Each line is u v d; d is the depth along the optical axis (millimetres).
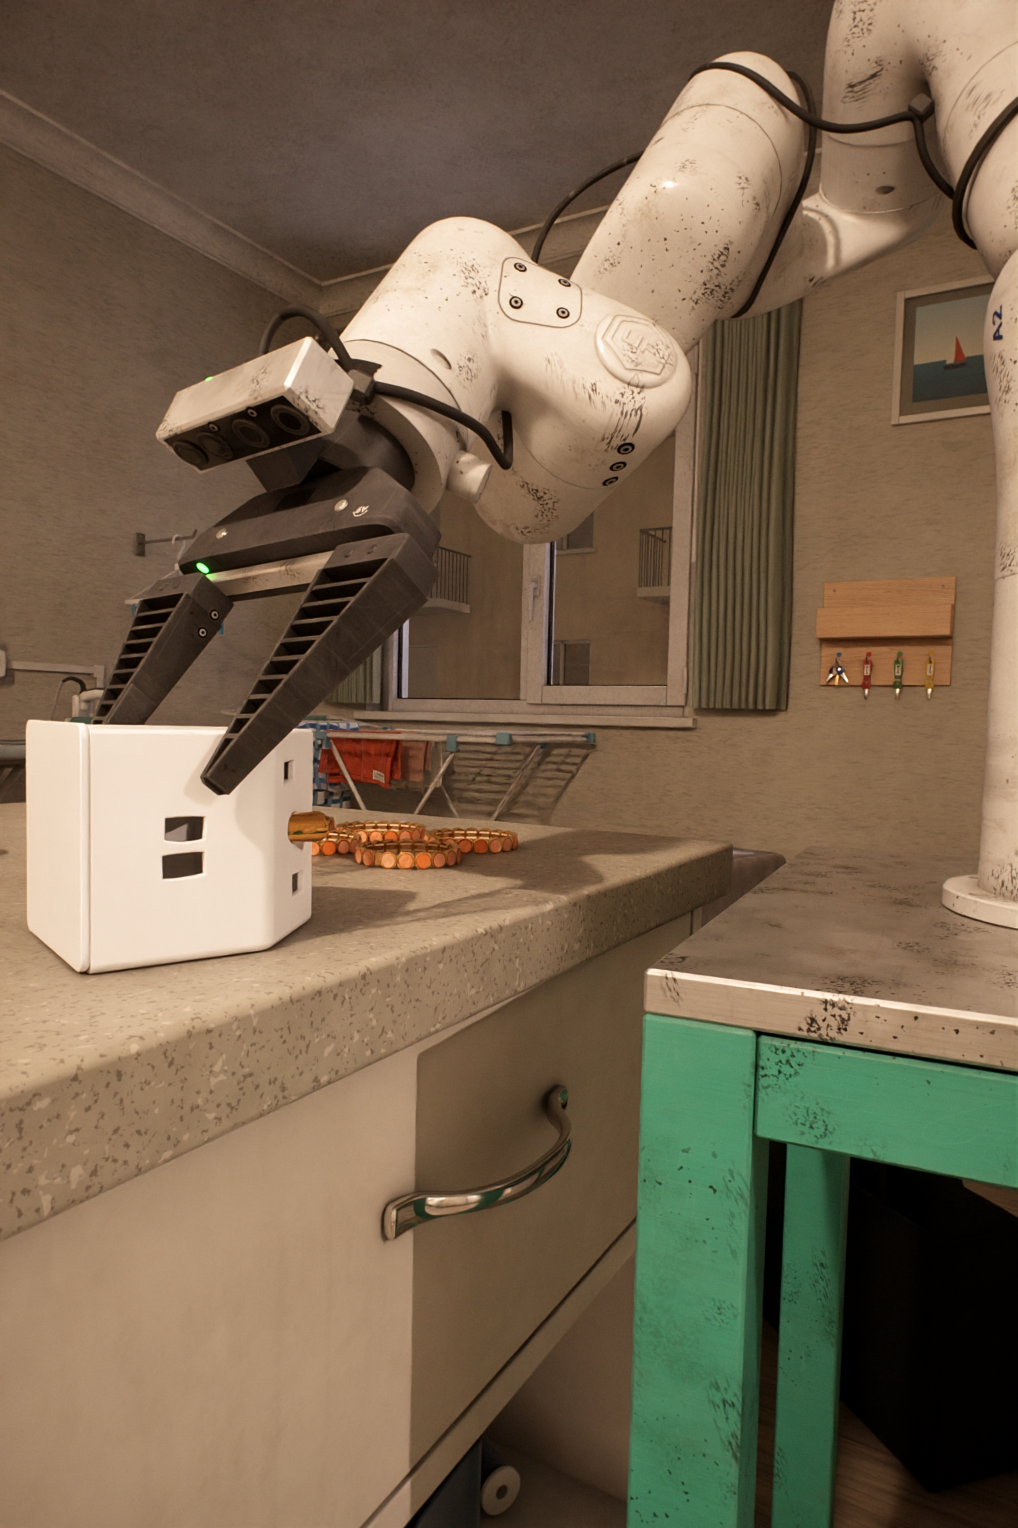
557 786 3227
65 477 2780
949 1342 1244
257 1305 319
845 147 613
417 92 2448
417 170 2798
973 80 515
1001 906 415
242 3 2155
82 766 302
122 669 404
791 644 2819
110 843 308
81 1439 262
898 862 609
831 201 650
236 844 334
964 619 2586
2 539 2627
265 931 343
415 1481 405
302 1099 333
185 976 311
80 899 304
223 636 3329
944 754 2624
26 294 2651
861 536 2710
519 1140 473
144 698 396
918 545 2636
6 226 2593
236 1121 282
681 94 572
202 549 419
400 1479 397
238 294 3310
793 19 2164
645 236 524
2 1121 219
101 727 326
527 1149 480
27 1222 226
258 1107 290
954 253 2564
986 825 449
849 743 2748
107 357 2880
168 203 2980
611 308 443
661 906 578
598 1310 731
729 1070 321
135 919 315
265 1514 327
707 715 2956
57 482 2759
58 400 2749
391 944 361
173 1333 288
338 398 356
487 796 3368
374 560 333
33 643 2720
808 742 2806
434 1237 410
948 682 2601
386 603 331
